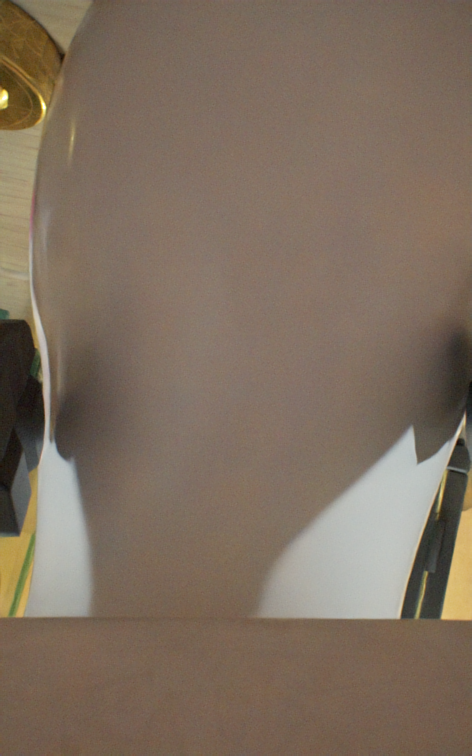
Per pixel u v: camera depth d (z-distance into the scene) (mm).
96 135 107
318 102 96
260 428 93
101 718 51
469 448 107
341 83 96
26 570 573
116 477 98
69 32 178
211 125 98
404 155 96
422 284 97
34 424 105
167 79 101
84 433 102
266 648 55
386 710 51
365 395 95
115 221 104
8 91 183
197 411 95
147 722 51
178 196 99
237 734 50
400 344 96
